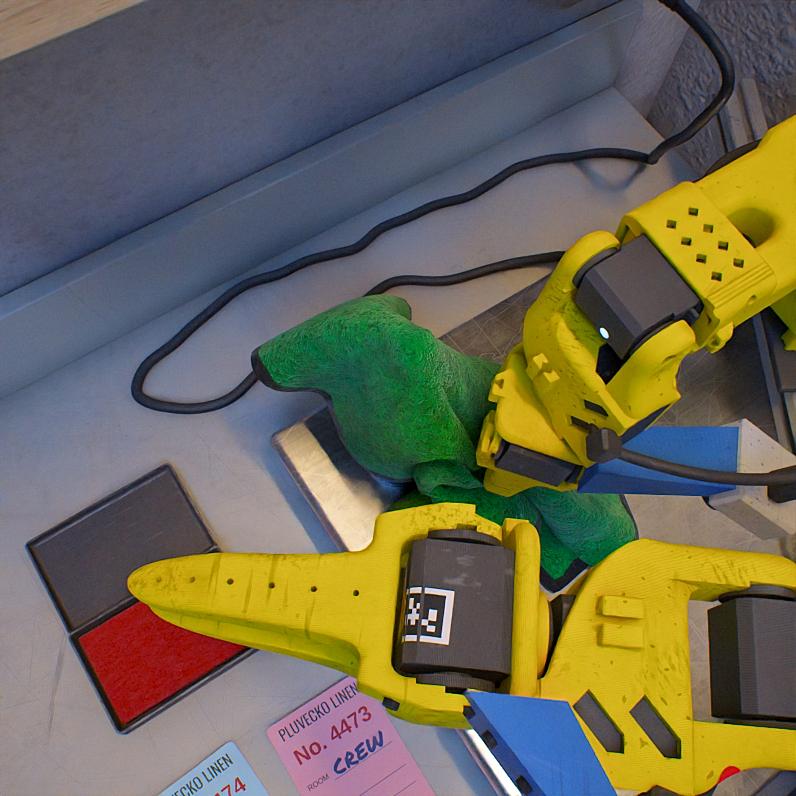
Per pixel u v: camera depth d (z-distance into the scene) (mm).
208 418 604
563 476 354
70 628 534
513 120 702
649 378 290
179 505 573
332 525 506
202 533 566
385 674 185
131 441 593
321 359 411
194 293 635
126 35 431
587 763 171
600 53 694
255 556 199
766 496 316
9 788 499
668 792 189
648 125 739
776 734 200
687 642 206
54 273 543
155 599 201
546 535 506
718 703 218
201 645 526
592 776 170
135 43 439
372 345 388
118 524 566
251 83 514
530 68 650
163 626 530
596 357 312
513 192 700
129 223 554
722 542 514
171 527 567
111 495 568
